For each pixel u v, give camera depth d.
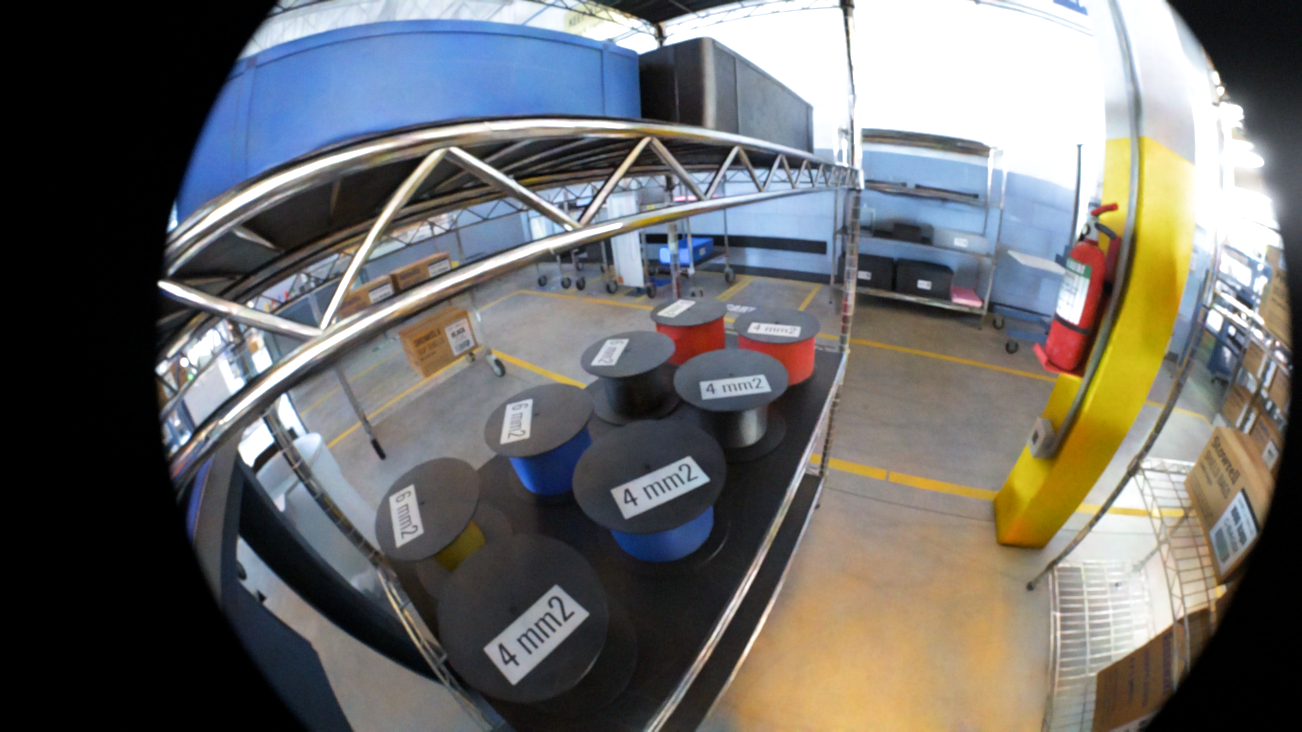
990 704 0.349
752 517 0.407
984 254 1.956
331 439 1.196
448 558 0.281
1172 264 0.275
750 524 0.397
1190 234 0.214
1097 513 0.438
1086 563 0.570
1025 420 1.263
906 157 2.251
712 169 0.543
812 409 0.595
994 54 1.440
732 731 0.449
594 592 0.228
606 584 0.321
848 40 0.454
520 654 0.166
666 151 0.102
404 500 0.280
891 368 1.770
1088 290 0.465
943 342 2.004
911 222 2.478
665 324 0.697
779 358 0.630
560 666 0.165
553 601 0.215
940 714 0.383
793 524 0.819
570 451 0.429
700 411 0.518
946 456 1.168
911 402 1.496
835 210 2.297
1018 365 1.690
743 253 3.310
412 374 1.913
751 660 0.621
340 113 0.064
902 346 1.982
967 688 0.420
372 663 0.340
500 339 2.352
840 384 0.811
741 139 0.143
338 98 0.059
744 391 0.481
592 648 0.183
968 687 0.421
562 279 3.287
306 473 0.189
